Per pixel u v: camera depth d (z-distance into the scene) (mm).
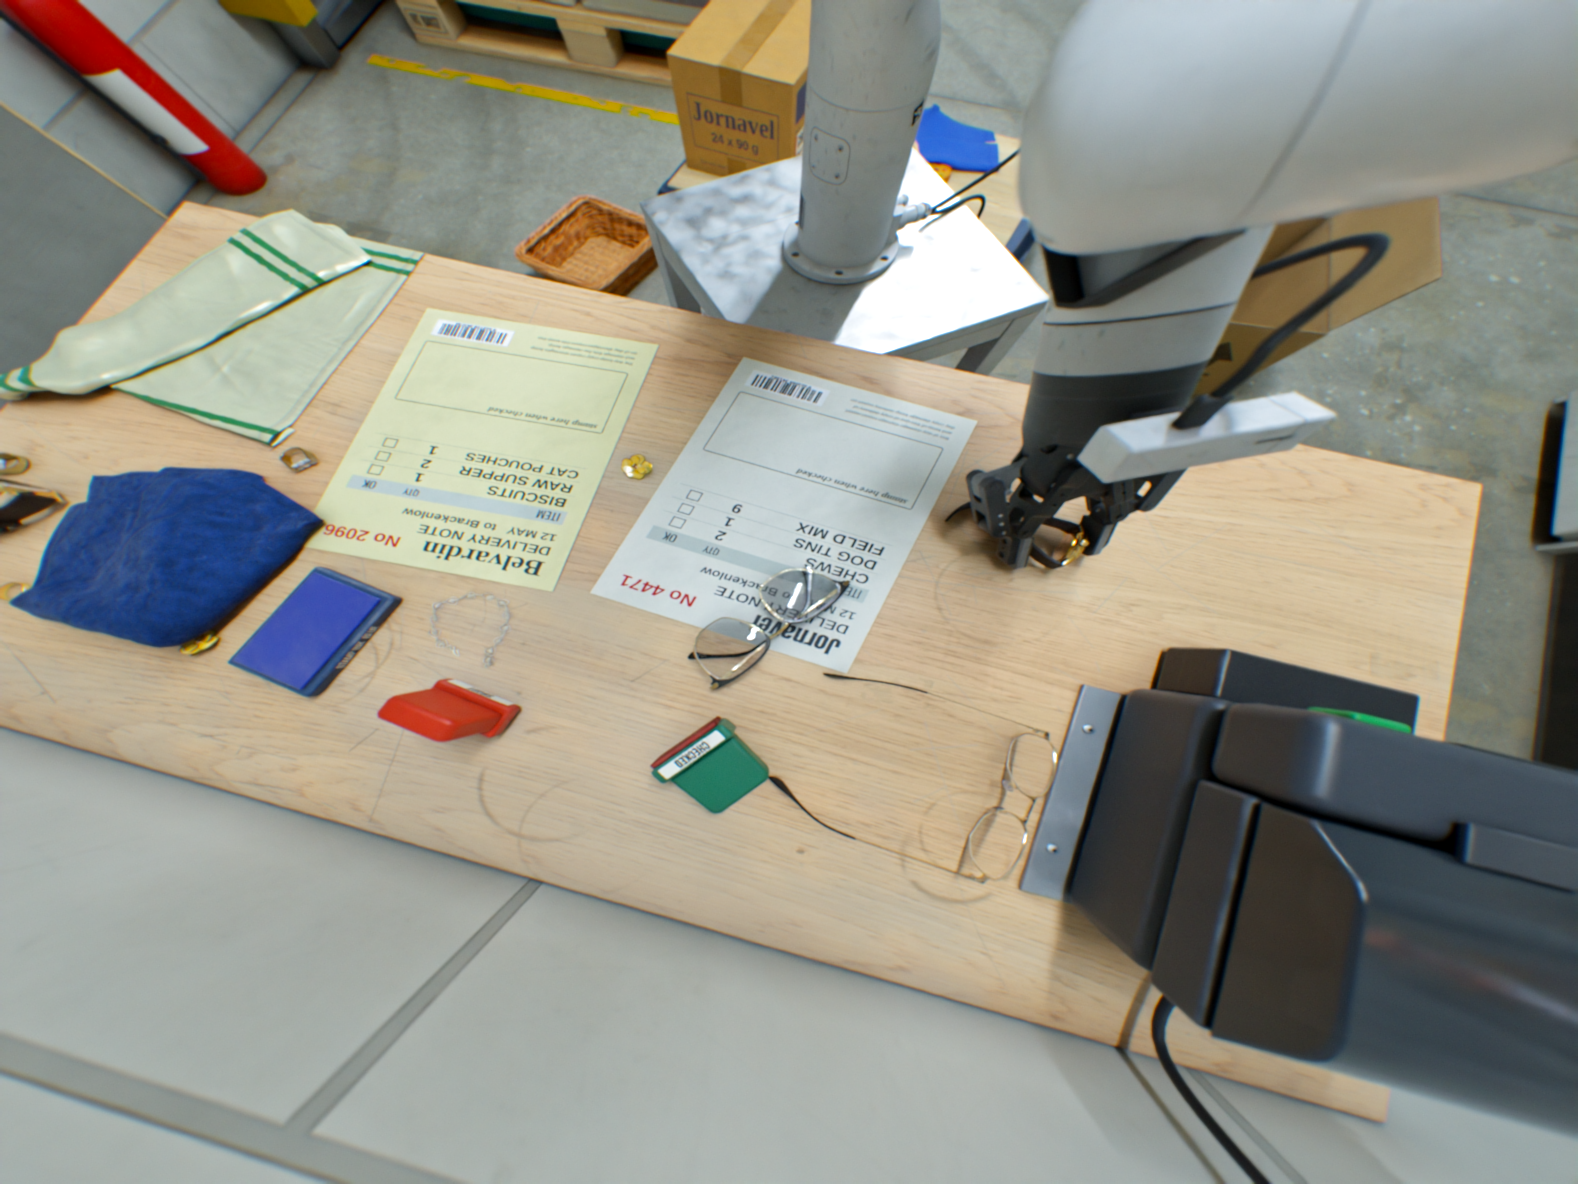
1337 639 340
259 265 403
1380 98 102
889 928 302
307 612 331
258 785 320
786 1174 176
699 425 374
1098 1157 215
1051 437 250
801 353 389
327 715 329
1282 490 364
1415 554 353
